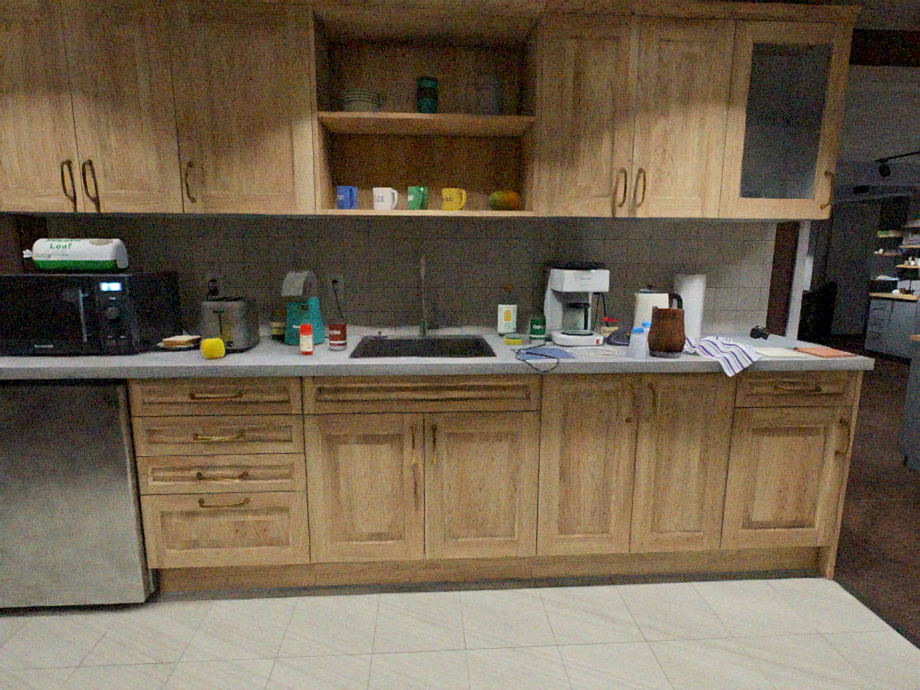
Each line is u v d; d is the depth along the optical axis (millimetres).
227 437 1777
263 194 1927
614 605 1926
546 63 1908
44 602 1839
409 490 1894
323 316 2334
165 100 1849
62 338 1851
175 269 2257
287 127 1897
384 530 1917
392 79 2153
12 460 1742
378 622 1832
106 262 1925
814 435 1961
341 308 2332
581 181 1993
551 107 1937
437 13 1855
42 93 1825
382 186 2226
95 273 1916
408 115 1921
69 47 1801
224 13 1812
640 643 1739
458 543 1944
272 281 2292
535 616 1866
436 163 2223
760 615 1876
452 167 2230
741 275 2423
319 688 1555
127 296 1832
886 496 2798
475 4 1852
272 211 1939
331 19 1901
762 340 2246
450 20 1905
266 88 1864
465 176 2240
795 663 1657
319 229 2266
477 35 2036
